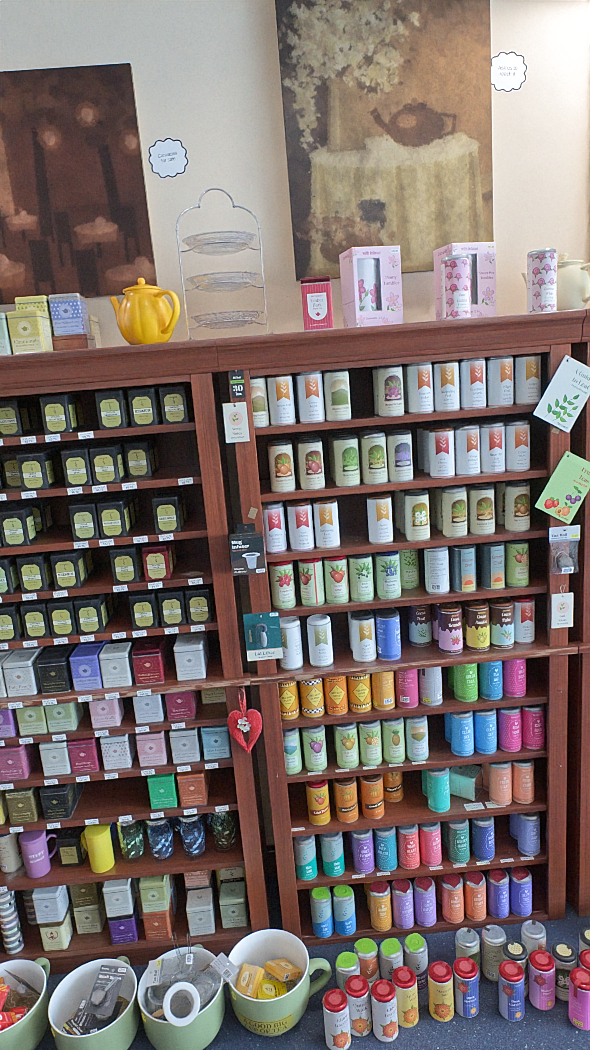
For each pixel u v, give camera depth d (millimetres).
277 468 1797
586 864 2072
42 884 2015
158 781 1978
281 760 1943
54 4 1784
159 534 1805
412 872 2073
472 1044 1749
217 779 2122
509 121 1902
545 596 1997
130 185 1853
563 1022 1787
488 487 1838
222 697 2022
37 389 1687
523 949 1860
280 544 1847
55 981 2040
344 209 1895
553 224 1968
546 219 1964
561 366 1734
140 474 1856
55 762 1948
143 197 1862
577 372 1740
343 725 1982
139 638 1951
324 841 2062
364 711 1963
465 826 2068
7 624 1851
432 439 1815
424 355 1718
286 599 1877
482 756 2004
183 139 1870
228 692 1889
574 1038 1743
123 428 1740
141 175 1849
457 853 2084
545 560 1973
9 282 1891
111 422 1746
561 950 1847
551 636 1902
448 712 1962
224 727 1953
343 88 1829
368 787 2022
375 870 2092
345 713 1967
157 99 1845
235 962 1887
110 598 1979
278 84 1852
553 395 1749
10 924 2054
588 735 1976
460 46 1821
